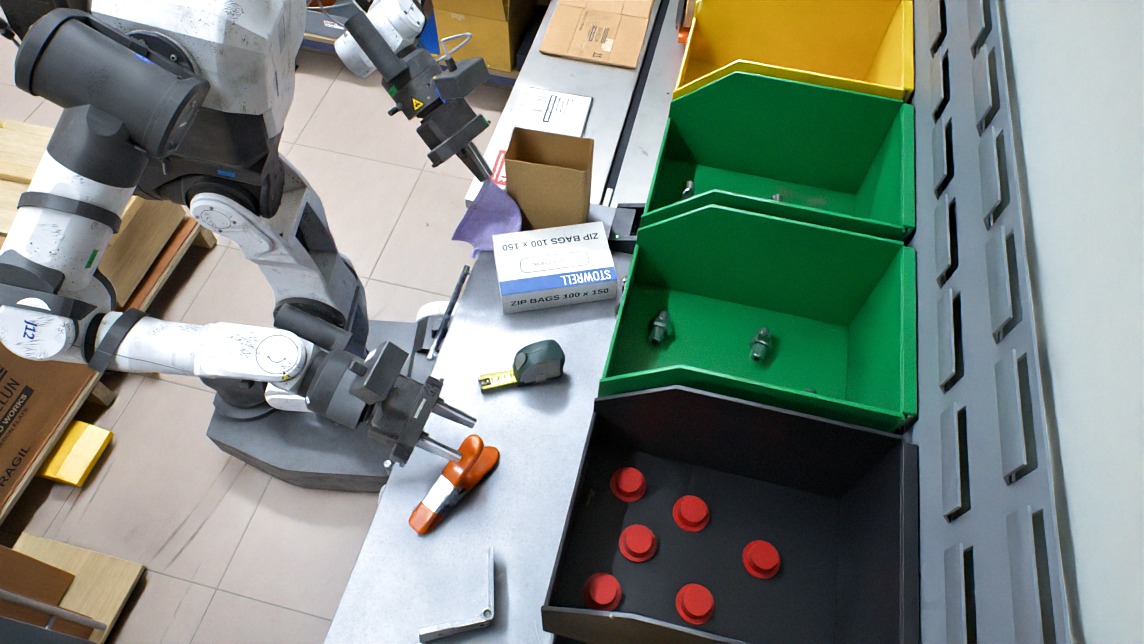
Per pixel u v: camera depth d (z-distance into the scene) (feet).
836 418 1.495
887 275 1.729
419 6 3.610
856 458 1.515
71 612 5.154
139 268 6.803
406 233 7.917
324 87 9.113
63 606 5.612
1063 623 0.867
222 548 6.074
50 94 2.444
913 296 1.585
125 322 2.824
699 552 1.638
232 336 2.849
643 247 1.896
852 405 1.440
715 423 1.537
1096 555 0.925
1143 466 0.877
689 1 5.436
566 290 3.824
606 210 4.320
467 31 8.062
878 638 1.311
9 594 4.546
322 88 9.102
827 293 1.873
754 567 1.603
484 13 7.782
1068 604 0.958
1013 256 1.324
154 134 2.526
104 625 5.511
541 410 3.611
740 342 1.936
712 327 1.959
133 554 6.025
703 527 1.662
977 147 1.448
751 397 1.507
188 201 3.913
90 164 2.524
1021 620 0.917
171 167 3.652
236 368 2.831
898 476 1.384
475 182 5.062
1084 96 1.202
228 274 7.553
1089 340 1.040
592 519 1.672
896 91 1.955
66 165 2.513
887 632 1.277
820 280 1.836
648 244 1.881
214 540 6.107
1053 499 0.947
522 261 3.873
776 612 1.573
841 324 1.968
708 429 1.569
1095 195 1.107
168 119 2.516
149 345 2.840
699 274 1.935
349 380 2.975
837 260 1.759
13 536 6.071
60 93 2.435
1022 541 0.954
